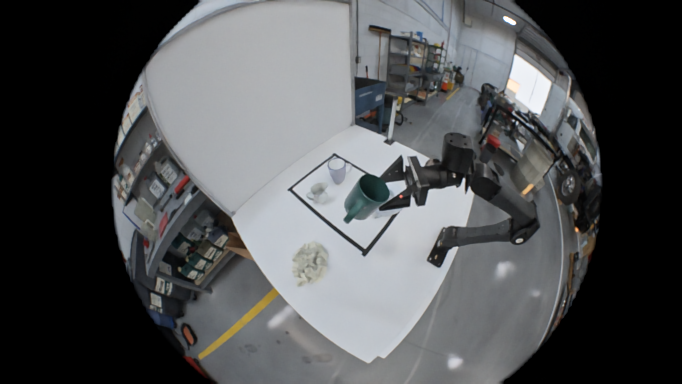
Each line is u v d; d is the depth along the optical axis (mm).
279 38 359
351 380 480
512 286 816
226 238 981
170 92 132
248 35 251
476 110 3795
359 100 1440
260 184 747
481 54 4932
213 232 874
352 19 483
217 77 281
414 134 2416
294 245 578
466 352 499
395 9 1333
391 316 405
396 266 527
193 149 344
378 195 400
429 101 3619
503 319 593
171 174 585
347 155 911
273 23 280
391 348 318
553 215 1209
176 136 247
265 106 541
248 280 1033
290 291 457
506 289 824
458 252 1214
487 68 5420
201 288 705
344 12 429
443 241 475
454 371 362
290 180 795
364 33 1470
